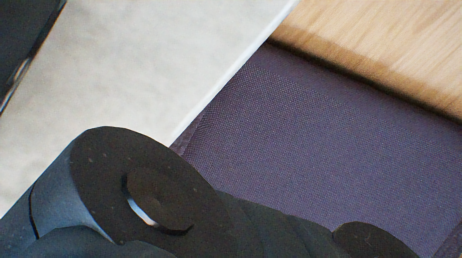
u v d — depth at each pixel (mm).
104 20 424
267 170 626
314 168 619
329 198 628
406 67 594
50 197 122
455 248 635
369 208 627
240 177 632
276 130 610
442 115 606
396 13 578
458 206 616
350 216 633
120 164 127
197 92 435
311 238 141
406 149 602
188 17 417
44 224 122
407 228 630
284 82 594
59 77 442
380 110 594
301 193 630
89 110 449
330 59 600
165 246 122
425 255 640
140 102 442
